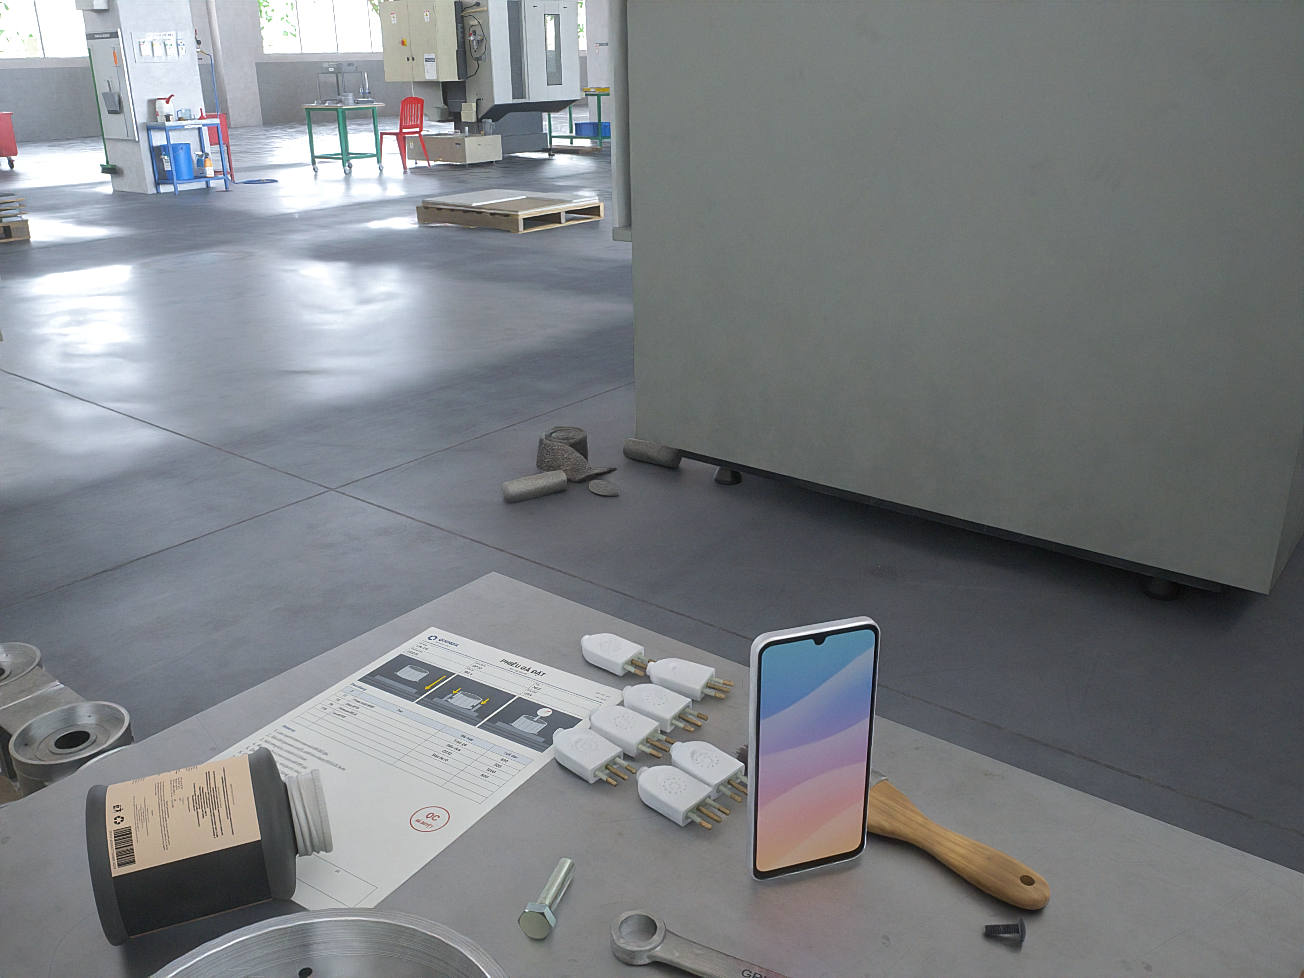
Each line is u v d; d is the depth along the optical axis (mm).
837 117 2705
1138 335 2405
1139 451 2477
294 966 463
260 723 831
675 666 872
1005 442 2675
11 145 14990
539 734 813
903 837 689
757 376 3083
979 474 2743
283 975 458
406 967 462
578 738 781
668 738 793
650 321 3270
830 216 2796
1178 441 2416
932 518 2932
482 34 13555
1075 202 2408
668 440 3362
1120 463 2512
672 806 713
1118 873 664
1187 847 684
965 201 2563
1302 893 643
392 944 465
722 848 692
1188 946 607
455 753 792
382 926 462
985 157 2504
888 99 2609
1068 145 2382
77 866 683
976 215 2557
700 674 863
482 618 984
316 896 656
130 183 11782
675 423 3324
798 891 655
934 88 2531
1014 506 2708
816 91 2719
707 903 647
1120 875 662
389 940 464
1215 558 2438
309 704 855
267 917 641
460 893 658
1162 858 675
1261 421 2297
